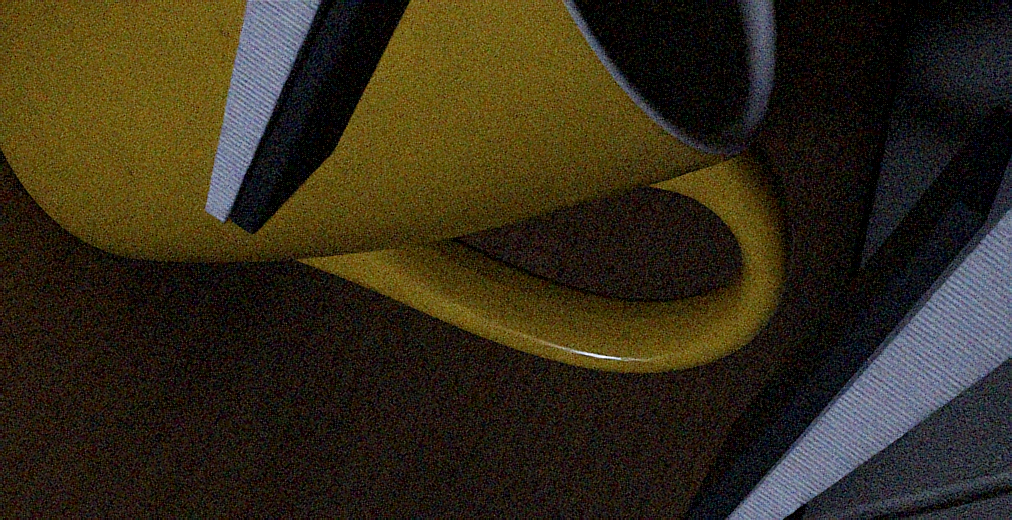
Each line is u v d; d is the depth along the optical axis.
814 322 0.575
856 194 0.643
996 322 0.096
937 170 0.659
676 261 0.499
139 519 0.297
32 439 0.281
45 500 0.280
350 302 0.364
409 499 0.363
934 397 0.101
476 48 0.236
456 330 0.395
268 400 0.334
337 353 0.356
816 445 0.107
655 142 0.247
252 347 0.334
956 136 0.672
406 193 0.260
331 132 0.121
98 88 0.267
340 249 0.283
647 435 0.457
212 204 0.118
